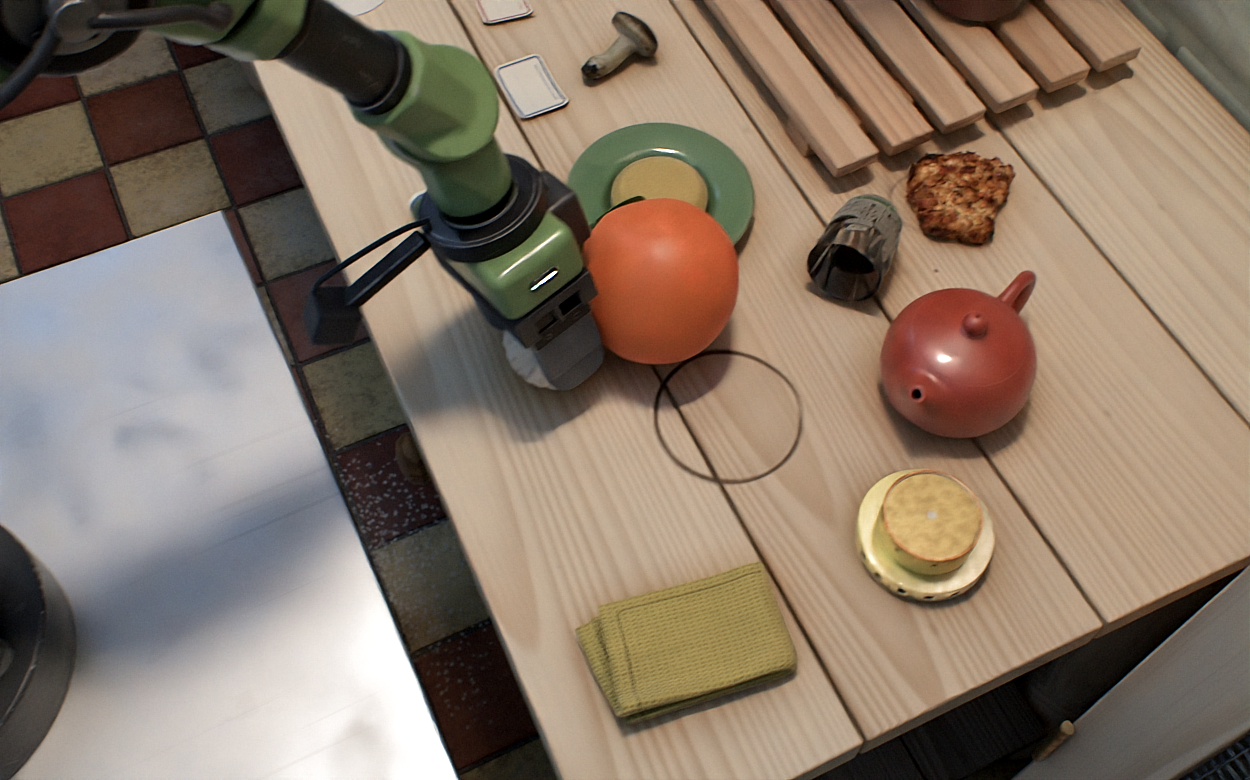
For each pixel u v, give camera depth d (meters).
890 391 0.729
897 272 0.808
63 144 1.932
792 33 0.921
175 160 1.920
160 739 0.684
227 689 0.698
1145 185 0.848
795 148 0.862
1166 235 0.826
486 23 0.922
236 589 0.729
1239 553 0.708
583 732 0.649
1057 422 0.751
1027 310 0.793
